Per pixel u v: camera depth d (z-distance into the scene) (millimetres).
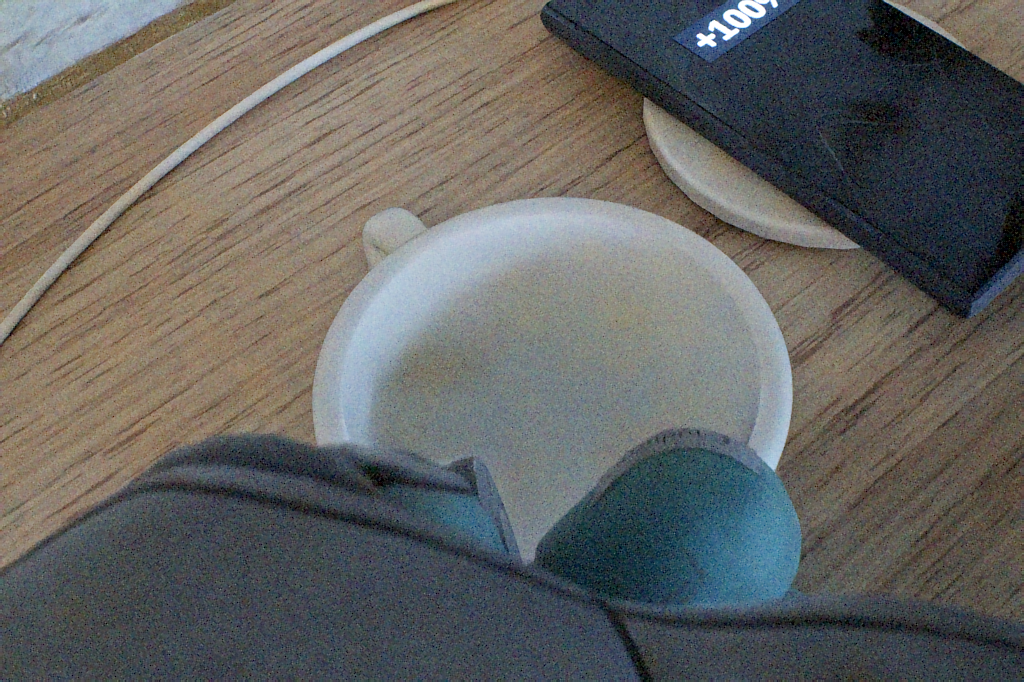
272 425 330
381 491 79
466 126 388
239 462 73
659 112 375
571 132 384
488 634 57
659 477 127
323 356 270
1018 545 298
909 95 359
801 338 336
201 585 55
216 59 412
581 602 63
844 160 346
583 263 297
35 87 418
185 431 331
